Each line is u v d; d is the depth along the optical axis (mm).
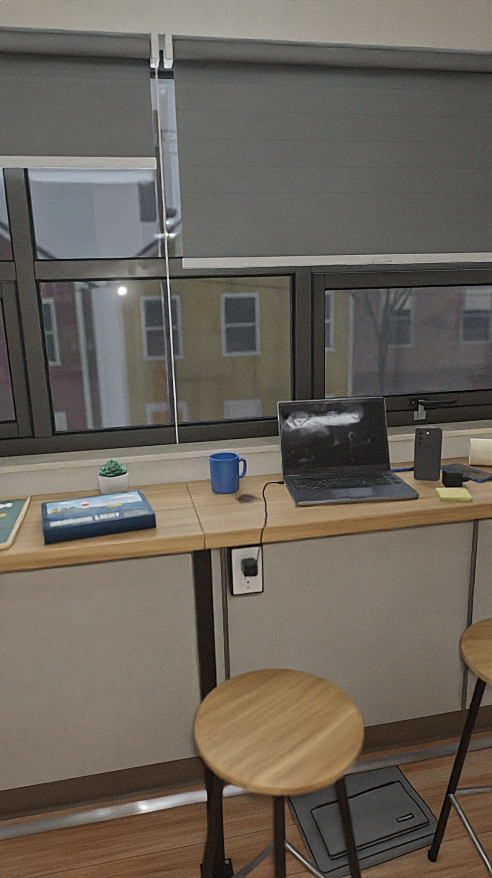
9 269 1594
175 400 1655
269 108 1567
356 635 1965
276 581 1861
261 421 1836
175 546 1337
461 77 1647
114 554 1313
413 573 1954
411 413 1925
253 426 1830
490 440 1757
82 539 1330
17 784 1844
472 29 1597
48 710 1807
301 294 1766
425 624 2010
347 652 1973
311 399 1850
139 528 1371
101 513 1387
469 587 1990
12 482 1630
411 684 2055
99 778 1892
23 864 1703
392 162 1659
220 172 1575
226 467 1581
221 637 1867
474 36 1602
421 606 1990
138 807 1535
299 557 1857
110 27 1430
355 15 1532
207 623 1441
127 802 1901
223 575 1792
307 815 1784
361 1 1527
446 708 2110
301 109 1583
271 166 1598
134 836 1780
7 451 1701
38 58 1438
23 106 1451
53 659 1773
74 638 1771
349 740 1120
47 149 1482
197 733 1154
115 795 1916
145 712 1875
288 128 1586
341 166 1635
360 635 1968
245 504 1518
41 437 1712
